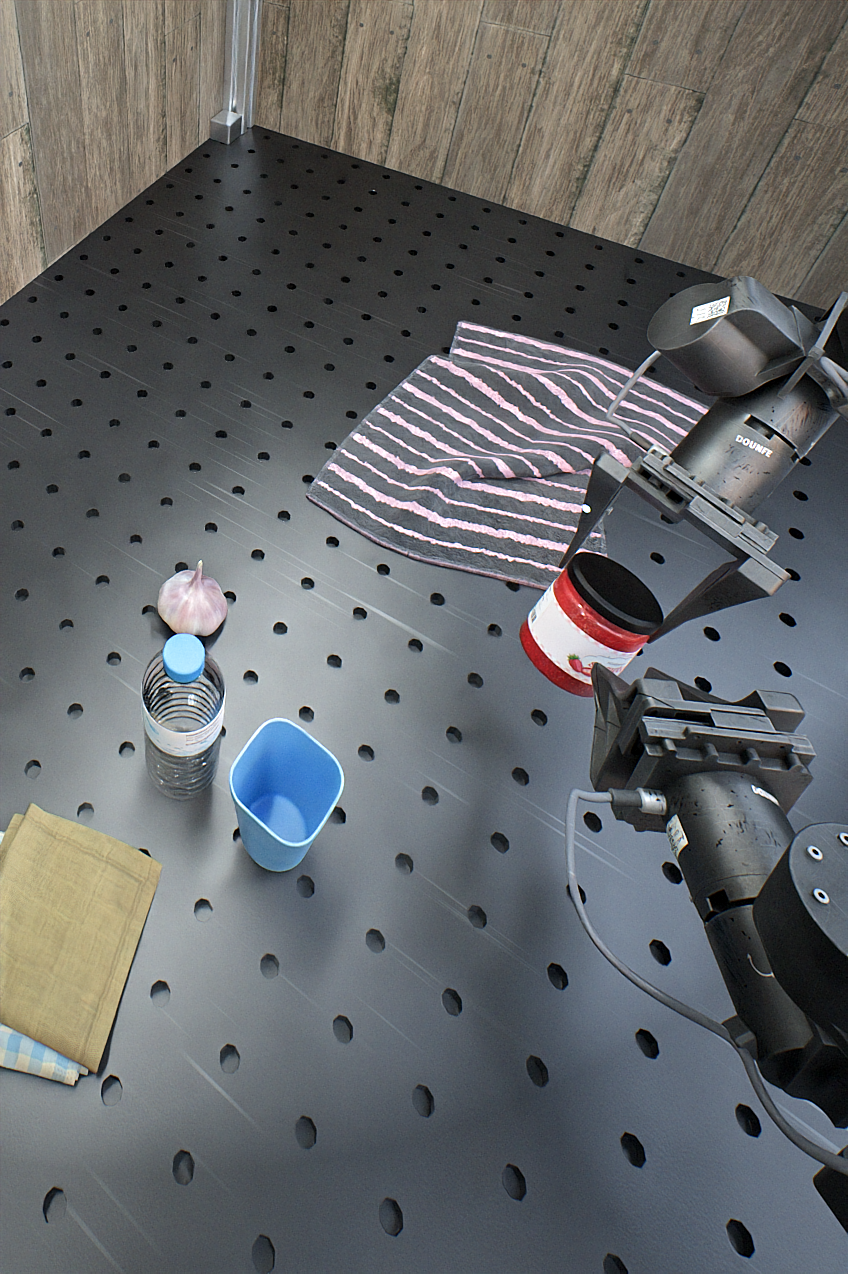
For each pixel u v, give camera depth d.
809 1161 0.483
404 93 1.200
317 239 1.144
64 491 0.830
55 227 1.083
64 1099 0.499
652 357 0.603
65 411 0.910
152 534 0.791
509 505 0.807
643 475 0.609
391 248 1.127
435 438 0.872
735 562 0.536
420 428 0.882
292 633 0.715
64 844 0.587
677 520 0.587
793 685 0.679
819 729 0.653
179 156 1.292
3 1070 0.509
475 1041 0.517
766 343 0.523
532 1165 0.480
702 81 0.971
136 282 1.077
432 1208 0.468
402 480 0.831
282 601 0.738
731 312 0.520
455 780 0.626
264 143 1.340
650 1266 0.454
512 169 1.165
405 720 0.659
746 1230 0.465
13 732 0.655
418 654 0.700
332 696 0.674
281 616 0.727
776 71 0.924
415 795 0.618
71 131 1.038
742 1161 0.483
